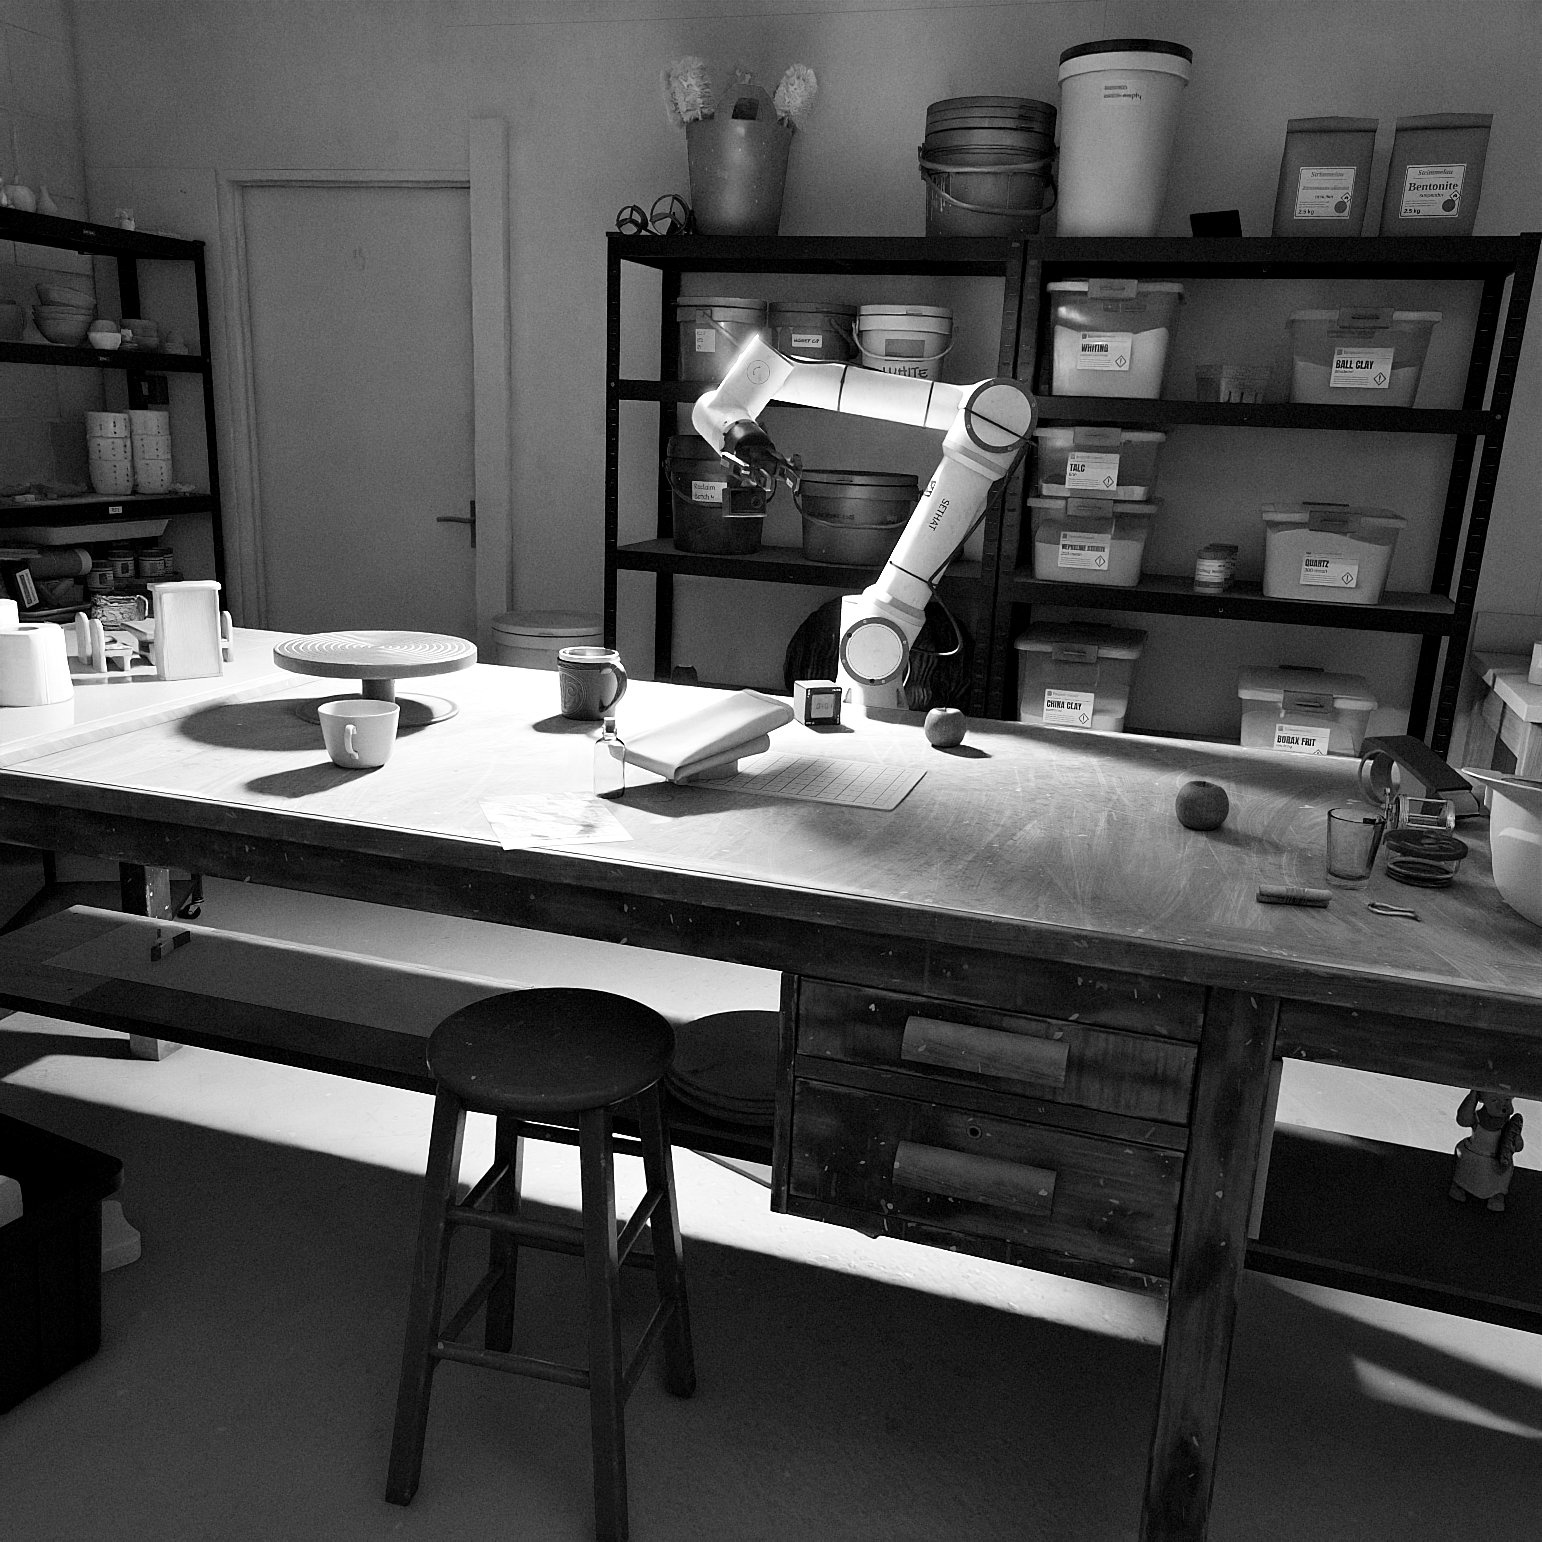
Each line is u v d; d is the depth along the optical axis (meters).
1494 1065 1.300
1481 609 3.552
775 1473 1.890
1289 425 3.182
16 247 4.301
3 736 1.844
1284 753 2.156
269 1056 2.296
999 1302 2.269
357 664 2.000
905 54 3.672
